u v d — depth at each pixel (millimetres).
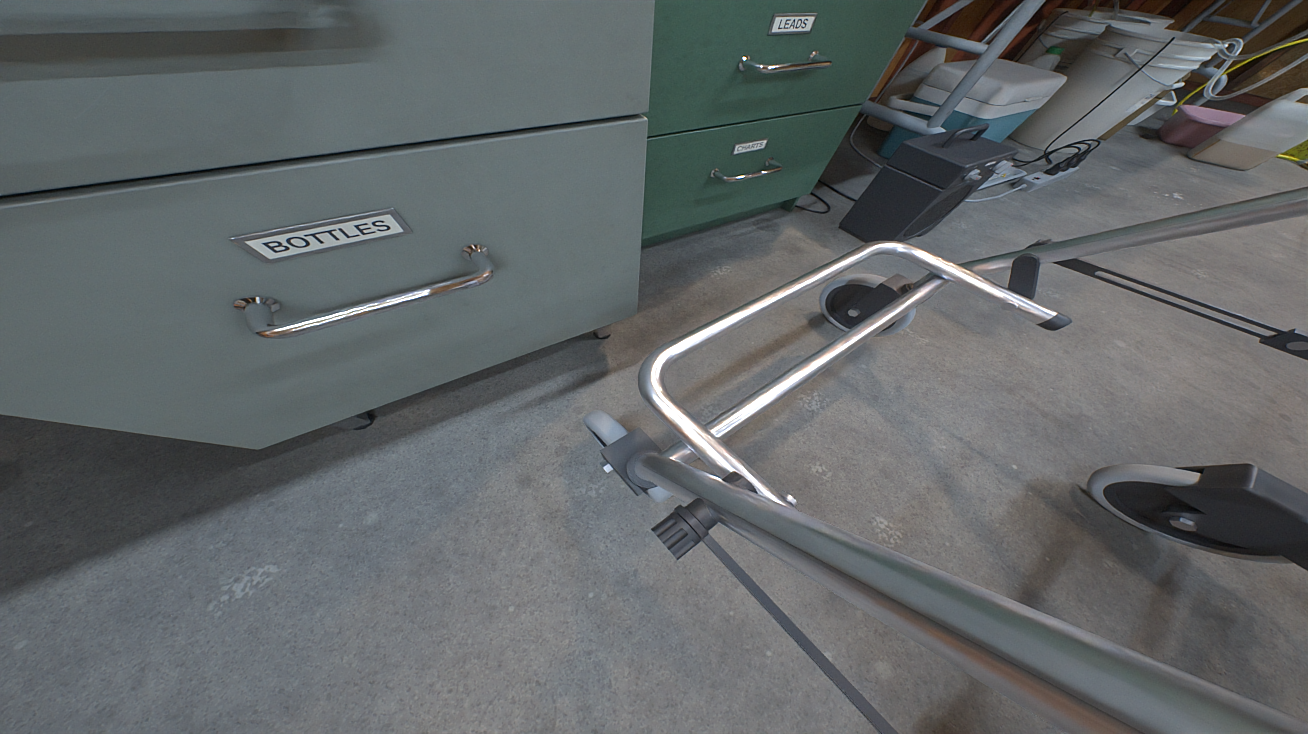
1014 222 933
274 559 369
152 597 343
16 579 345
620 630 353
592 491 434
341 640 334
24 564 352
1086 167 1211
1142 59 1020
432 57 154
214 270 184
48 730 288
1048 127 1235
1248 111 1864
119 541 369
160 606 340
